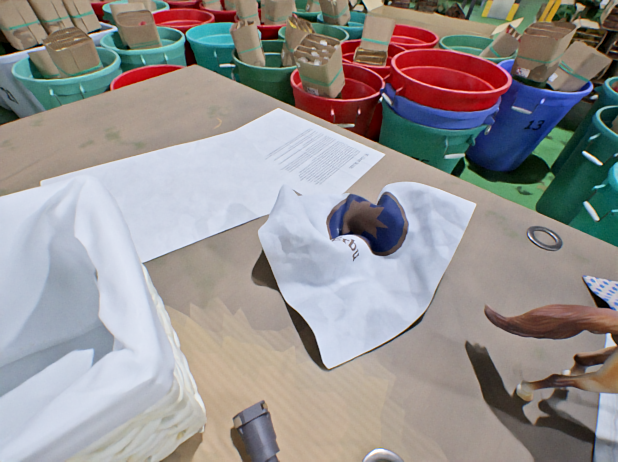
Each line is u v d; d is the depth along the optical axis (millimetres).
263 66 1515
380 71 1472
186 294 296
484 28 2062
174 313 281
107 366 114
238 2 1824
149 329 126
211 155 453
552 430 229
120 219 175
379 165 454
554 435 227
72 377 224
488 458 216
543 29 1277
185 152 454
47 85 1233
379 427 226
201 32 1836
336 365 252
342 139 499
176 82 626
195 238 341
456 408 237
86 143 464
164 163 433
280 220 288
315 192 406
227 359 255
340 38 1900
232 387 241
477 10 4506
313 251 286
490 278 322
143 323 126
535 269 332
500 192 1611
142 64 1553
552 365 262
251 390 240
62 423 101
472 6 2261
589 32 1731
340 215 362
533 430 229
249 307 289
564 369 260
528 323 212
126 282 138
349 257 300
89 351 235
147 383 115
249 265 322
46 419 101
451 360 262
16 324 204
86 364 230
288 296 294
